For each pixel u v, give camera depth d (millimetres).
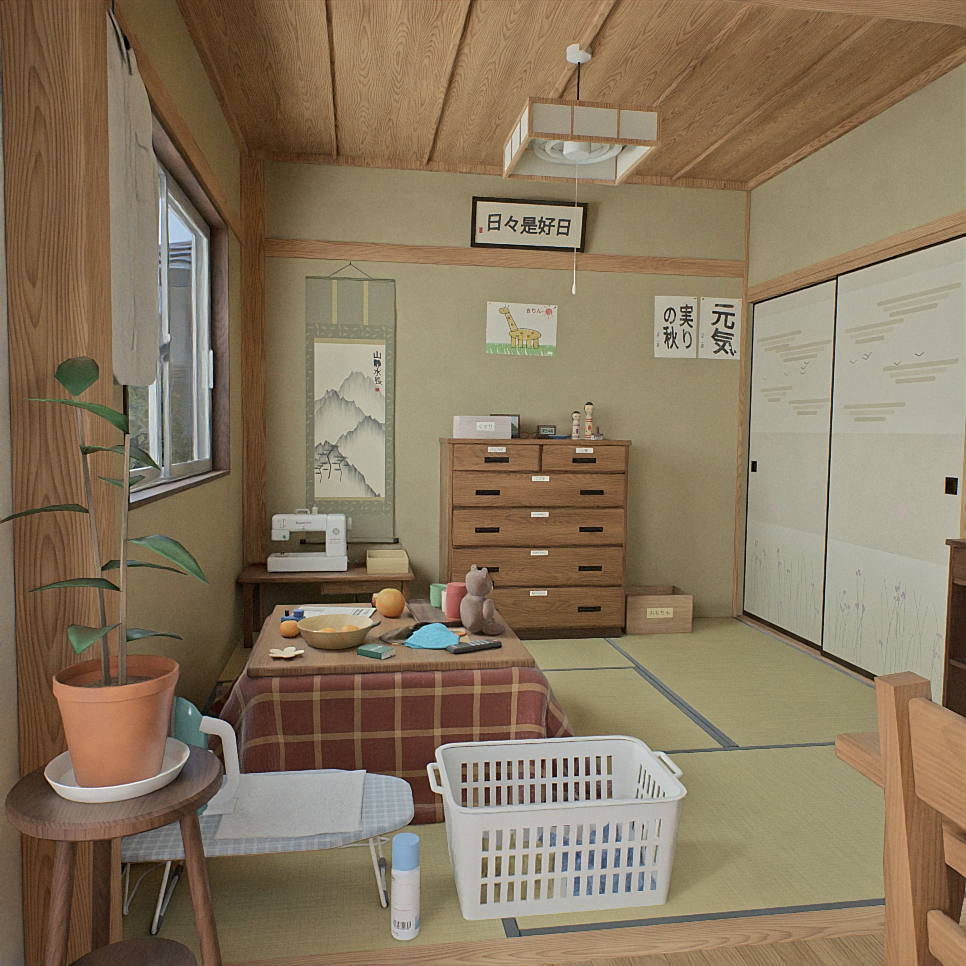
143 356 1832
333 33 2814
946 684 2541
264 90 3297
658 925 1708
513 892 1811
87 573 1362
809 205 3867
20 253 1313
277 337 4112
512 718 2257
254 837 1648
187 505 2729
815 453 3882
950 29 2731
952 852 826
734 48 2886
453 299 4238
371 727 2204
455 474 3877
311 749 2177
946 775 648
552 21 2712
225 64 3065
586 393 4384
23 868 1378
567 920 1725
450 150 3977
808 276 3870
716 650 3884
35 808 1089
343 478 4204
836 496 3660
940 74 2978
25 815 1069
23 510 1340
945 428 2983
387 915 1734
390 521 4252
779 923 1720
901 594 3222
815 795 2337
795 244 3990
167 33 2426
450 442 3859
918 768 683
